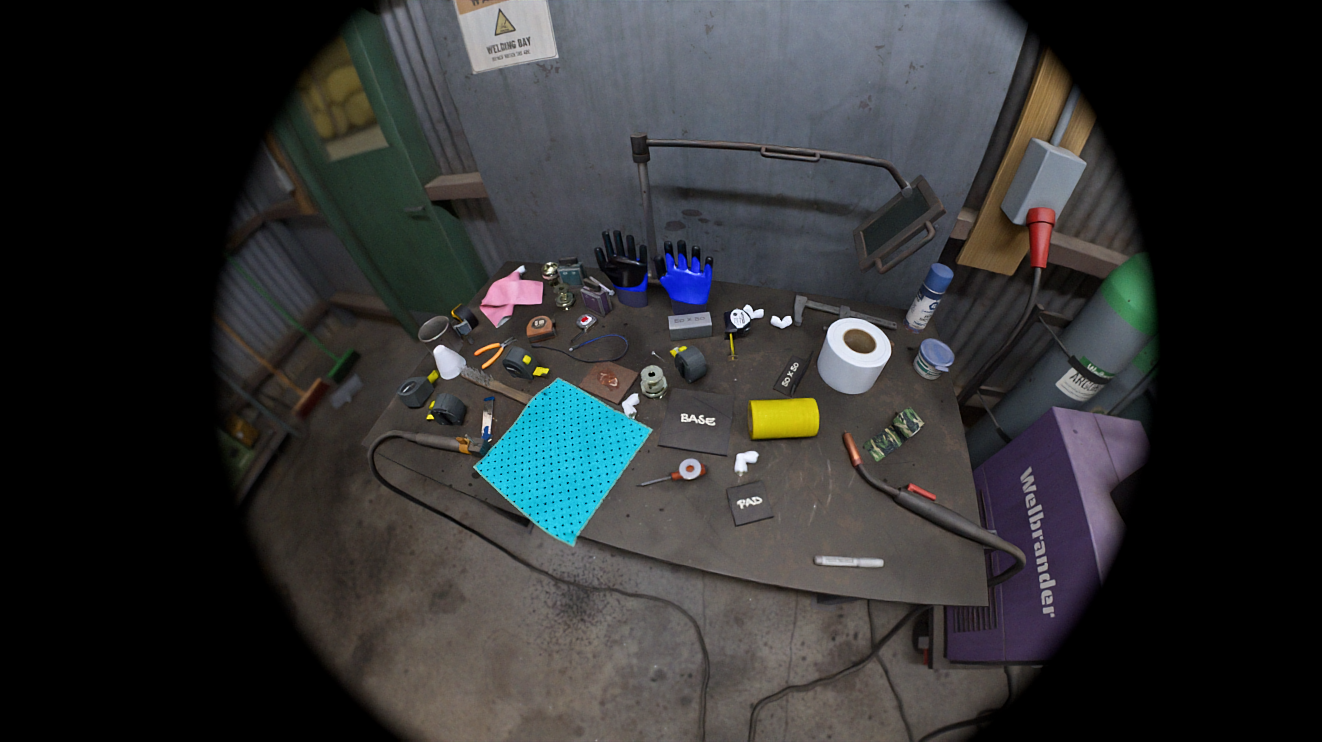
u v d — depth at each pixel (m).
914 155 0.742
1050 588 0.547
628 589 1.272
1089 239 0.782
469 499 1.516
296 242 1.829
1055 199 0.606
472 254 1.534
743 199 0.965
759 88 0.733
